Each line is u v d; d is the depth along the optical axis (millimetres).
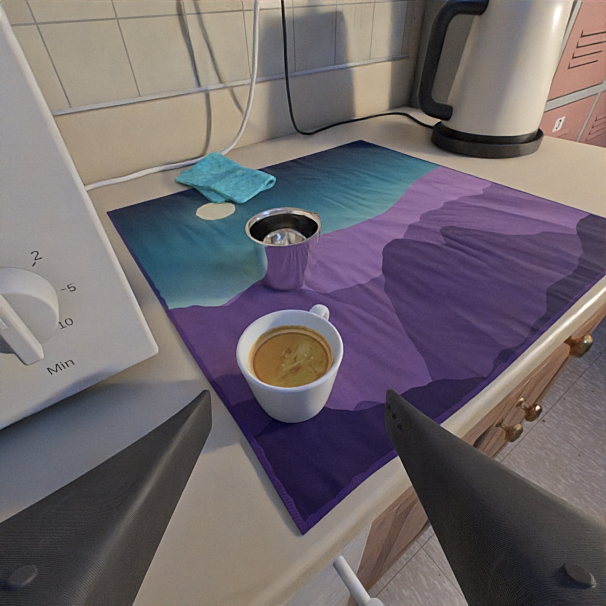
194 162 599
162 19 506
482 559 73
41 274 181
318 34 653
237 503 191
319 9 630
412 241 383
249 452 212
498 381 243
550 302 300
